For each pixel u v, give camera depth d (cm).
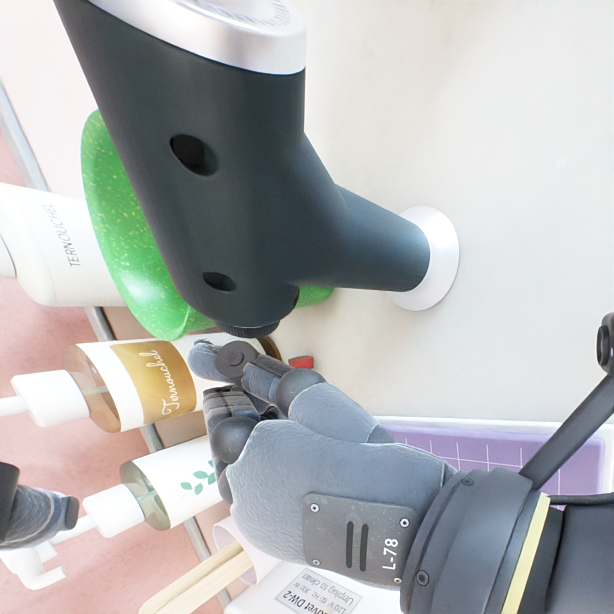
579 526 7.1
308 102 16.6
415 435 19.3
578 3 10.3
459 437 17.5
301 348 24.1
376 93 14.6
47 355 19.7
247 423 10.1
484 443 16.8
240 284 7.6
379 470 9.1
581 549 6.5
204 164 5.5
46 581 12.6
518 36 11.3
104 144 11.4
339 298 20.3
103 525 17.4
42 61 17.6
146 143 5.0
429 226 14.7
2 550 6.9
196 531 26.8
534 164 12.4
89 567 22.2
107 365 16.3
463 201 14.3
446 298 16.4
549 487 15.7
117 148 5.5
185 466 20.2
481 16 11.7
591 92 10.9
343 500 9.0
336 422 9.9
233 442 9.6
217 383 21.2
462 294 15.8
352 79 15.0
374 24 13.6
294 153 6.1
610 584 5.8
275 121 5.3
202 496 20.8
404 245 12.2
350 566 9.6
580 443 8.1
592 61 10.6
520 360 15.5
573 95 11.1
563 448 8.3
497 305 15.1
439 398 18.9
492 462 17.0
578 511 7.7
